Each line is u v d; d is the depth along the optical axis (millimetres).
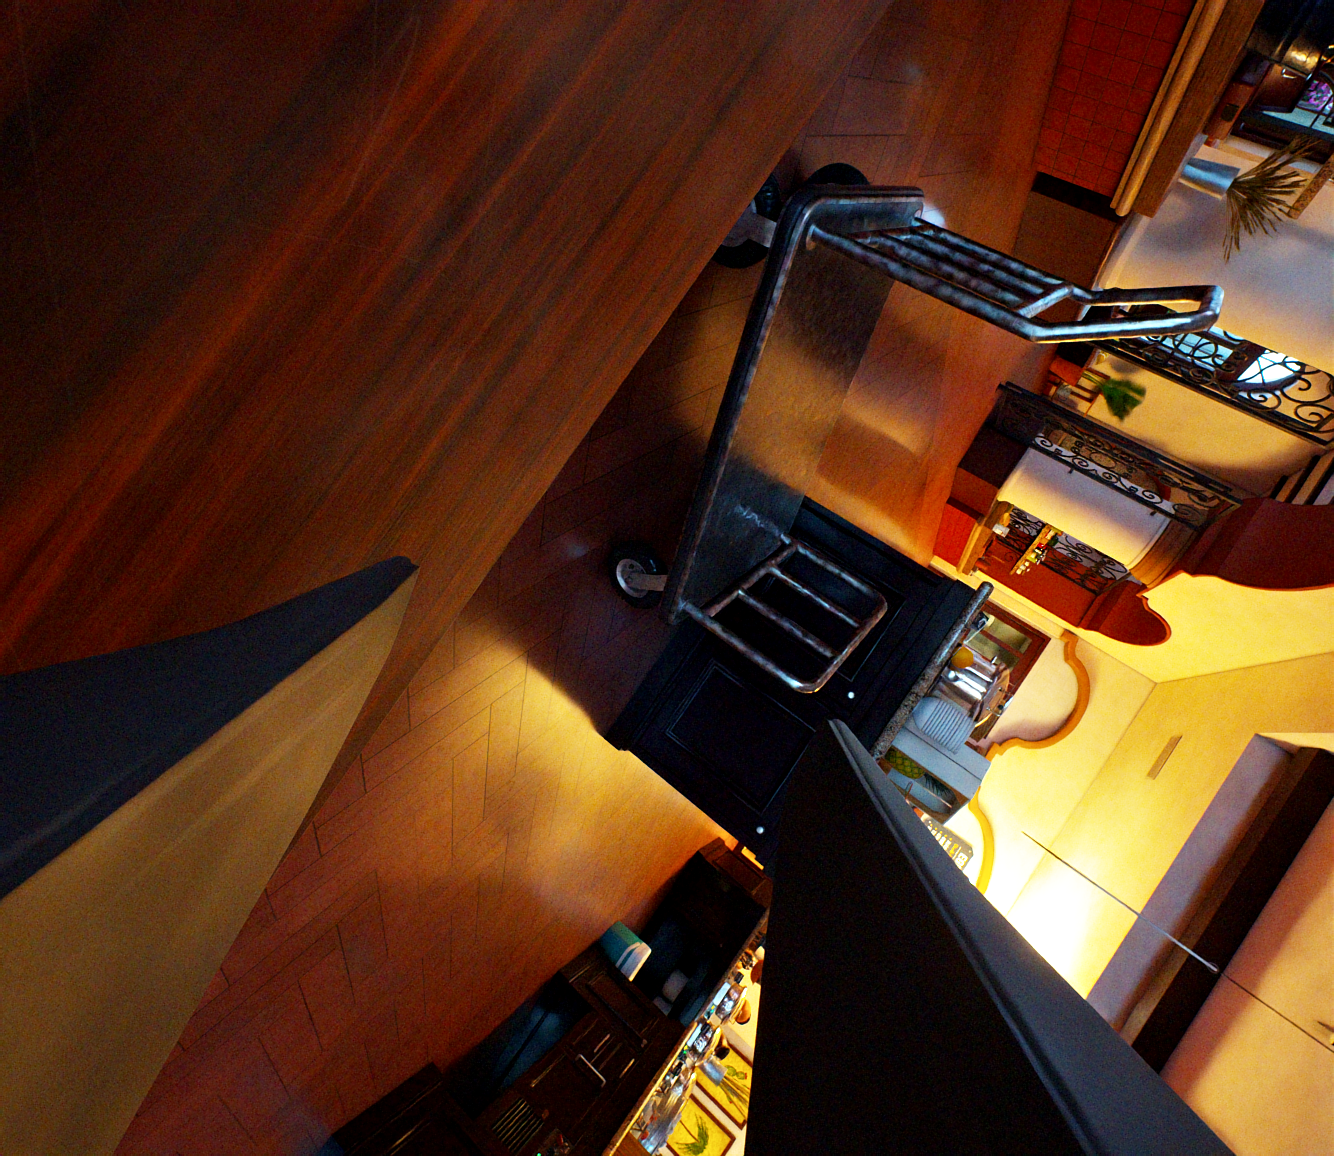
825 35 233
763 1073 74
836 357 1785
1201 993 5728
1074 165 3269
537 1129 3471
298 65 119
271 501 159
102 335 117
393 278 154
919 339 3487
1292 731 6008
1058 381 10726
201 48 107
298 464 160
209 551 154
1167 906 6474
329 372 154
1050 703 10603
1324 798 5815
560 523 1719
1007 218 3599
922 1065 55
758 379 1474
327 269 141
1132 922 6531
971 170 2756
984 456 7422
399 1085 3180
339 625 60
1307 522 5935
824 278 1467
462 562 228
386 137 137
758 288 1359
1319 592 5507
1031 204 3740
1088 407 10840
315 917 1788
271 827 62
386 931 2179
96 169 105
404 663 232
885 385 3437
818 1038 67
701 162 217
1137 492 7153
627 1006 4881
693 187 220
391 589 71
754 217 1372
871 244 1390
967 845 10400
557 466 242
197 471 142
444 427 190
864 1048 61
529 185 170
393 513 192
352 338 154
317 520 172
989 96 2487
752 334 1391
